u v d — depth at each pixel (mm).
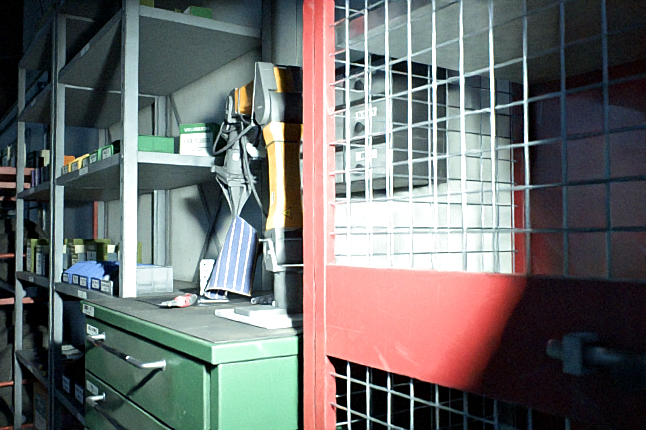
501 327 592
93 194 2917
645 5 735
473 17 777
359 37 854
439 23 799
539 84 1114
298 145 1173
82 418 2017
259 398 911
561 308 539
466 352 628
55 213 2400
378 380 1034
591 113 1029
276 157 1157
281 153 1157
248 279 1438
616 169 991
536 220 1115
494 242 612
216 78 2301
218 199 2243
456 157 1305
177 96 2622
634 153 967
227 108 1414
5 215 4701
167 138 1954
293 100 1177
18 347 3212
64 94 2462
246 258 1441
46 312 4091
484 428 1060
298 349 944
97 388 1373
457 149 1303
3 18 10317
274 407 924
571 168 1059
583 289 522
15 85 10392
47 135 4664
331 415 838
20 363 3214
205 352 887
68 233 4269
